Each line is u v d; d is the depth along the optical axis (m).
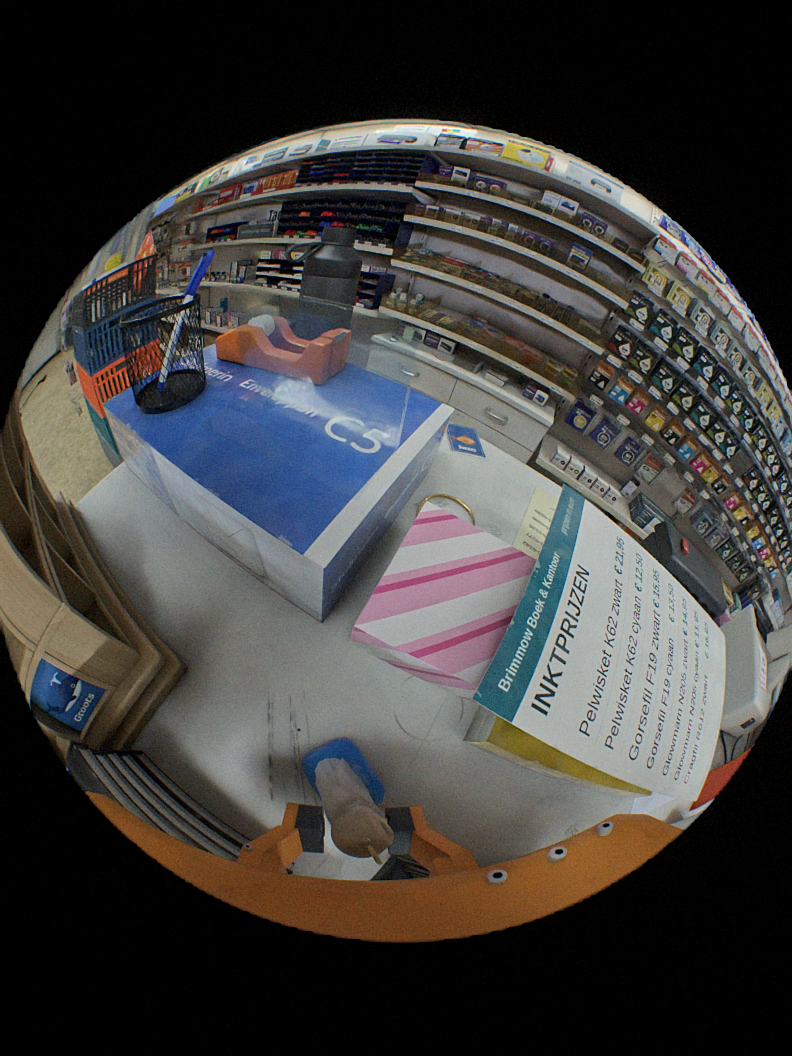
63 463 1.233
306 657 0.226
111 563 0.210
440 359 1.314
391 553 0.306
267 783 0.156
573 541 0.209
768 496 0.750
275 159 0.603
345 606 0.261
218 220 1.240
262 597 0.245
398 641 0.159
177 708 0.167
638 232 0.510
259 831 0.128
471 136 0.370
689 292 0.532
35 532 0.078
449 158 0.582
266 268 1.354
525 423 1.309
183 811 0.103
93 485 1.250
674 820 0.126
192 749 0.152
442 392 1.410
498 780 0.192
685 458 1.025
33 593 0.054
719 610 0.283
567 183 0.428
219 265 1.613
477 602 0.185
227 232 1.162
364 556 0.272
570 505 0.235
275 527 0.175
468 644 0.167
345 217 0.951
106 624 0.149
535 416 1.243
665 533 0.331
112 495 0.250
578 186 0.414
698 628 0.193
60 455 1.253
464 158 0.542
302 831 0.068
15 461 0.067
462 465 0.421
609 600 0.183
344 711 0.207
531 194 0.688
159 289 1.656
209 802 0.129
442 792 0.180
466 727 0.219
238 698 0.190
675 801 0.156
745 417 0.683
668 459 1.040
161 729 0.151
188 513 0.237
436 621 0.171
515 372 1.451
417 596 0.178
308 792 0.161
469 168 0.668
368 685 0.225
